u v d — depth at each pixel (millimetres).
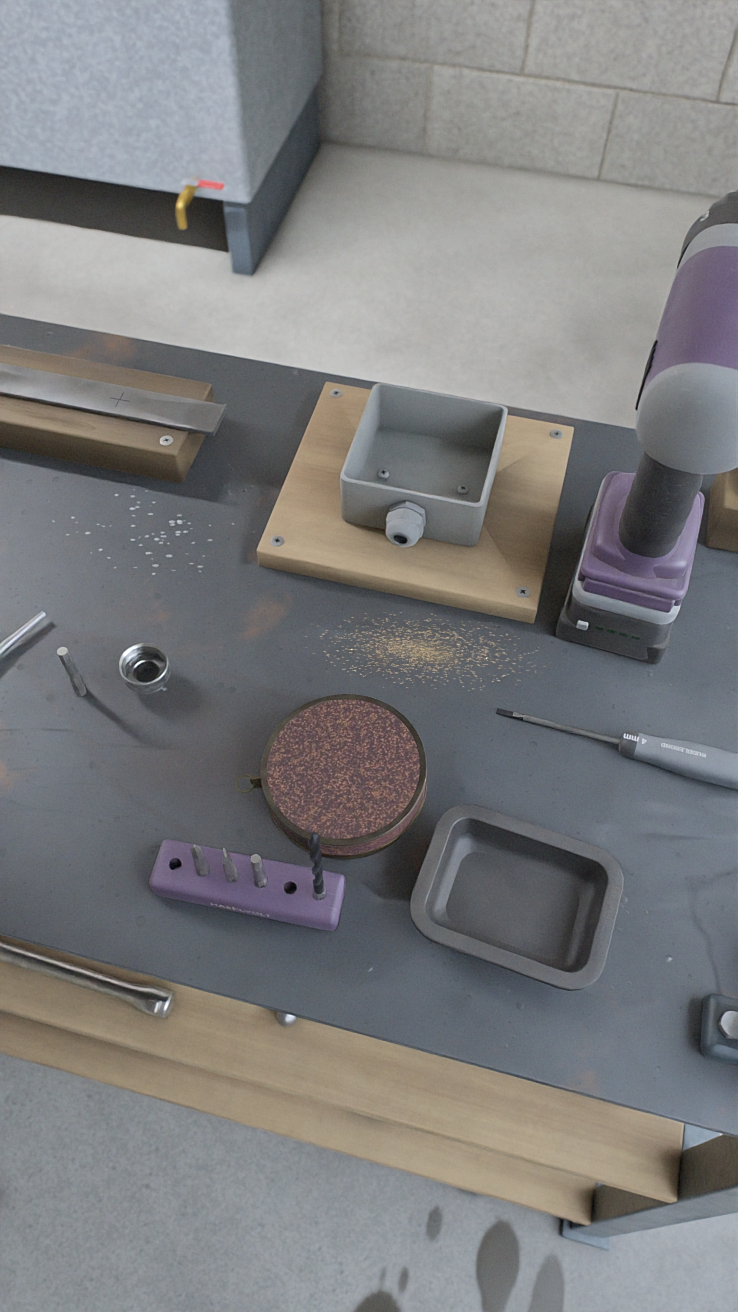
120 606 682
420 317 2172
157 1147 1268
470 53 2288
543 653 662
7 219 2365
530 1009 535
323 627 673
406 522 655
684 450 459
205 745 623
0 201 2405
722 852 585
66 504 733
